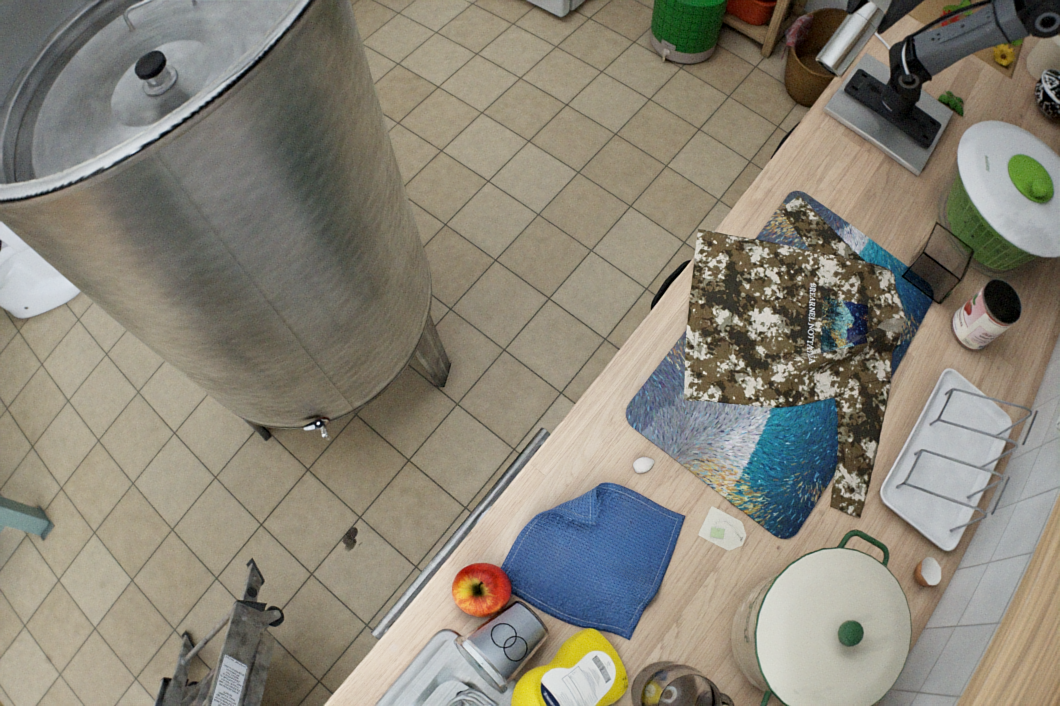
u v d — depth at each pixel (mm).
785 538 918
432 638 885
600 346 1999
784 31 2340
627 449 968
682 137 2242
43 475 1892
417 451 1907
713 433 969
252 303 1044
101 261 831
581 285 2063
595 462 963
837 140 1143
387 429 1929
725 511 936
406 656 880
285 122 821
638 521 933
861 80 1165
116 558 1808
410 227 1414
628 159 2212
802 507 931
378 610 1766
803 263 1052
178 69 950
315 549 1820
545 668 779
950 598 853
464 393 1960
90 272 862
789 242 1069
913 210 1094
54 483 1884
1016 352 1004
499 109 2291
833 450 957
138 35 987
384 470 1891
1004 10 860
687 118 2269
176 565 1804
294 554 1816
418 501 1861
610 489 942
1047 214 910
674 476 954
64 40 979
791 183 1111
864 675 683
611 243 2109
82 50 987
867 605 707
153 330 1057
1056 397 897
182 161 732
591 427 980
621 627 886
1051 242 901
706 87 2317
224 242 892
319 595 1779
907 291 1039
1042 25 829
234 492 1874
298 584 1789
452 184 2191
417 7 2482
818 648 694
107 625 1741
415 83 2343
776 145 2231
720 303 1032
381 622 1099
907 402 981
